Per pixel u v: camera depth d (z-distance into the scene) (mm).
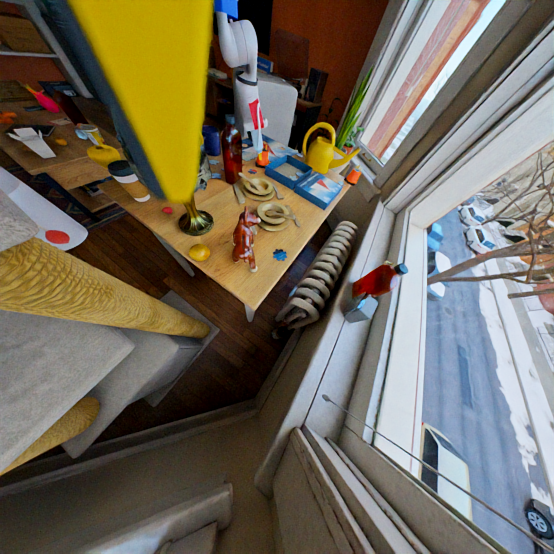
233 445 477
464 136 590
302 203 628
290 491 233
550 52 400
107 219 1174
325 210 639
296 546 173
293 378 577
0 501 404
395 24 834
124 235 1144
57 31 1568
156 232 419
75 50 1670
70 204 1168
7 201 120
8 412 230
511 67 451
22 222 114
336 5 1289
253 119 491
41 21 1556
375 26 1261
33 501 384
